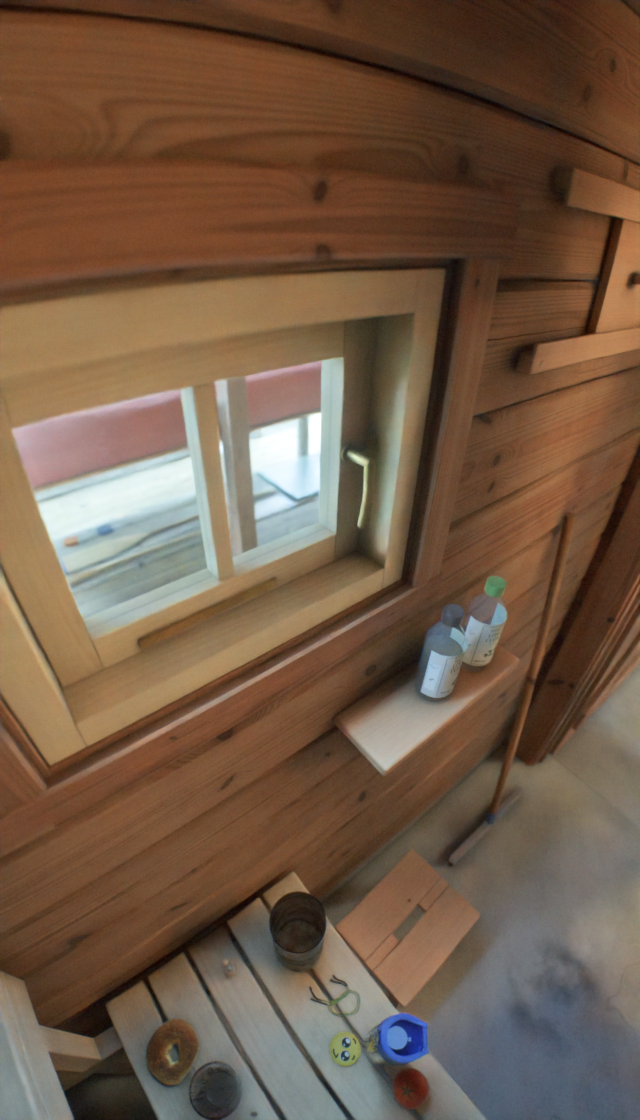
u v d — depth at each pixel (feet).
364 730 2.400
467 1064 3.499
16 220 0.696
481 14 1.009
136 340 0.983
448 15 0.966
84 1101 3.240
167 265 0.886
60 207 0.724
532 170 1.412
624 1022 3.601
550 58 1.207
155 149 0.811
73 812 1.609
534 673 3.912
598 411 2.711
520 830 5.281
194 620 1.713
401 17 0.912
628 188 1.657
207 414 1.372
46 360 0.895
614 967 4.017
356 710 2.501
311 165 1.002
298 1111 2.131
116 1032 2.490
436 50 1.005
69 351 0.913
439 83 1.093
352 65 0.936
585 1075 3.297
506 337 1.778
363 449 1.840
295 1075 2.282
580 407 2.518
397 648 2.551
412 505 1.950
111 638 1.545
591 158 1.556
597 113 1.452
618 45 1.333
